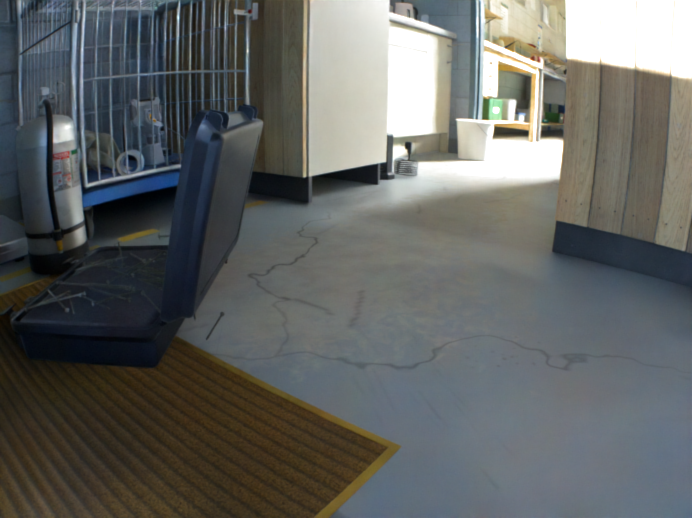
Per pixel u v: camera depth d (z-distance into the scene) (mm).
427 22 2900
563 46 8189
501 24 5270
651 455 515
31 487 447
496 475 519
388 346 809
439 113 3210
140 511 449
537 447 560
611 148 1082
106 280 864
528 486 497
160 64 2033
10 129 1520
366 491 503
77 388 653
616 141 1068
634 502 445
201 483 501
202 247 651
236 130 688
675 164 982
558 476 507
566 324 881
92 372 699
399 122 2818
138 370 715
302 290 1027
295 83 1629
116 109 1858
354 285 1055
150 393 660
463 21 3030
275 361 760
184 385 684
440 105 3197
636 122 1016
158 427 589
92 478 484
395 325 881
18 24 1340
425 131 3104
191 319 890
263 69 1697
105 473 496
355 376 723
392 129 2774
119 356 710
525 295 1012
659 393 644
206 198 621
